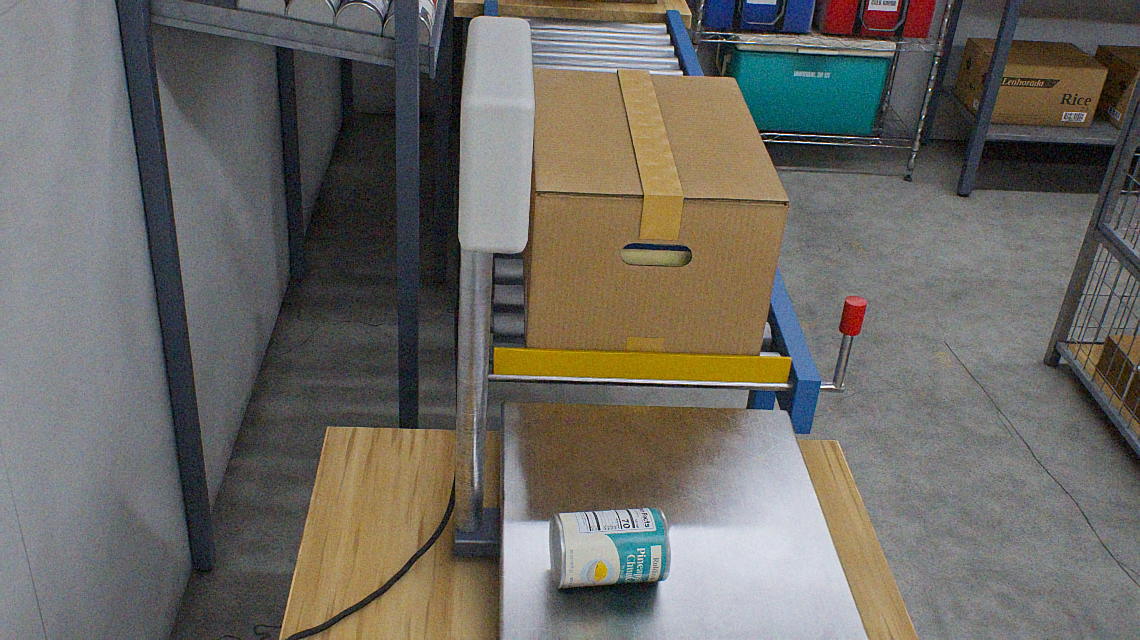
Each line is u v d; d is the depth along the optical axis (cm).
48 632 150.6
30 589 144.0
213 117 230.5
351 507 135.3
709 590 118.0
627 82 166.8
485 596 124.3
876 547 135.2
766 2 386.9
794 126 408.2
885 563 132.9
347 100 424.9
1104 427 289.2
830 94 402.2
